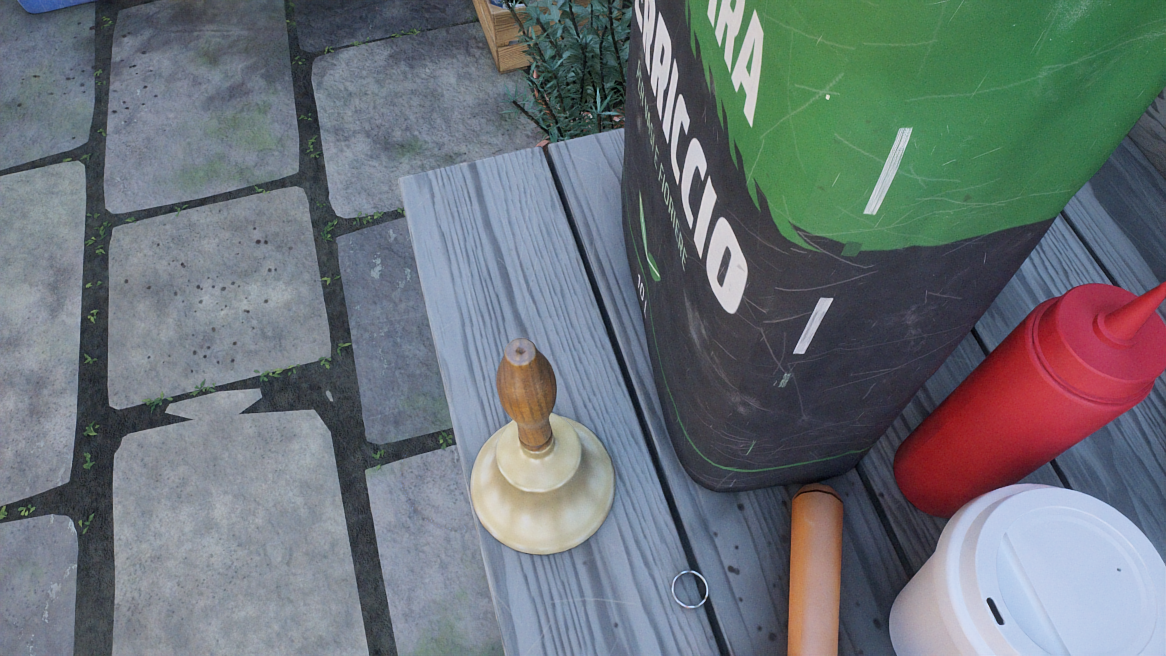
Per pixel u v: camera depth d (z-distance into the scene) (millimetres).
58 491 1319
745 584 417
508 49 1759
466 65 1828
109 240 1583
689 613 410
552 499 400
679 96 309
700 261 313
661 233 386
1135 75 190
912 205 214
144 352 1452
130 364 1440
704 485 431
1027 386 315
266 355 1448
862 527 432
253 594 1234
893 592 415
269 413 1391
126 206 1626
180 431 1374
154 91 1795
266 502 1309
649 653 400
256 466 1341
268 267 1546
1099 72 186
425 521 1292
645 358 486
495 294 509
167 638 1201
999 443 348
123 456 1351
